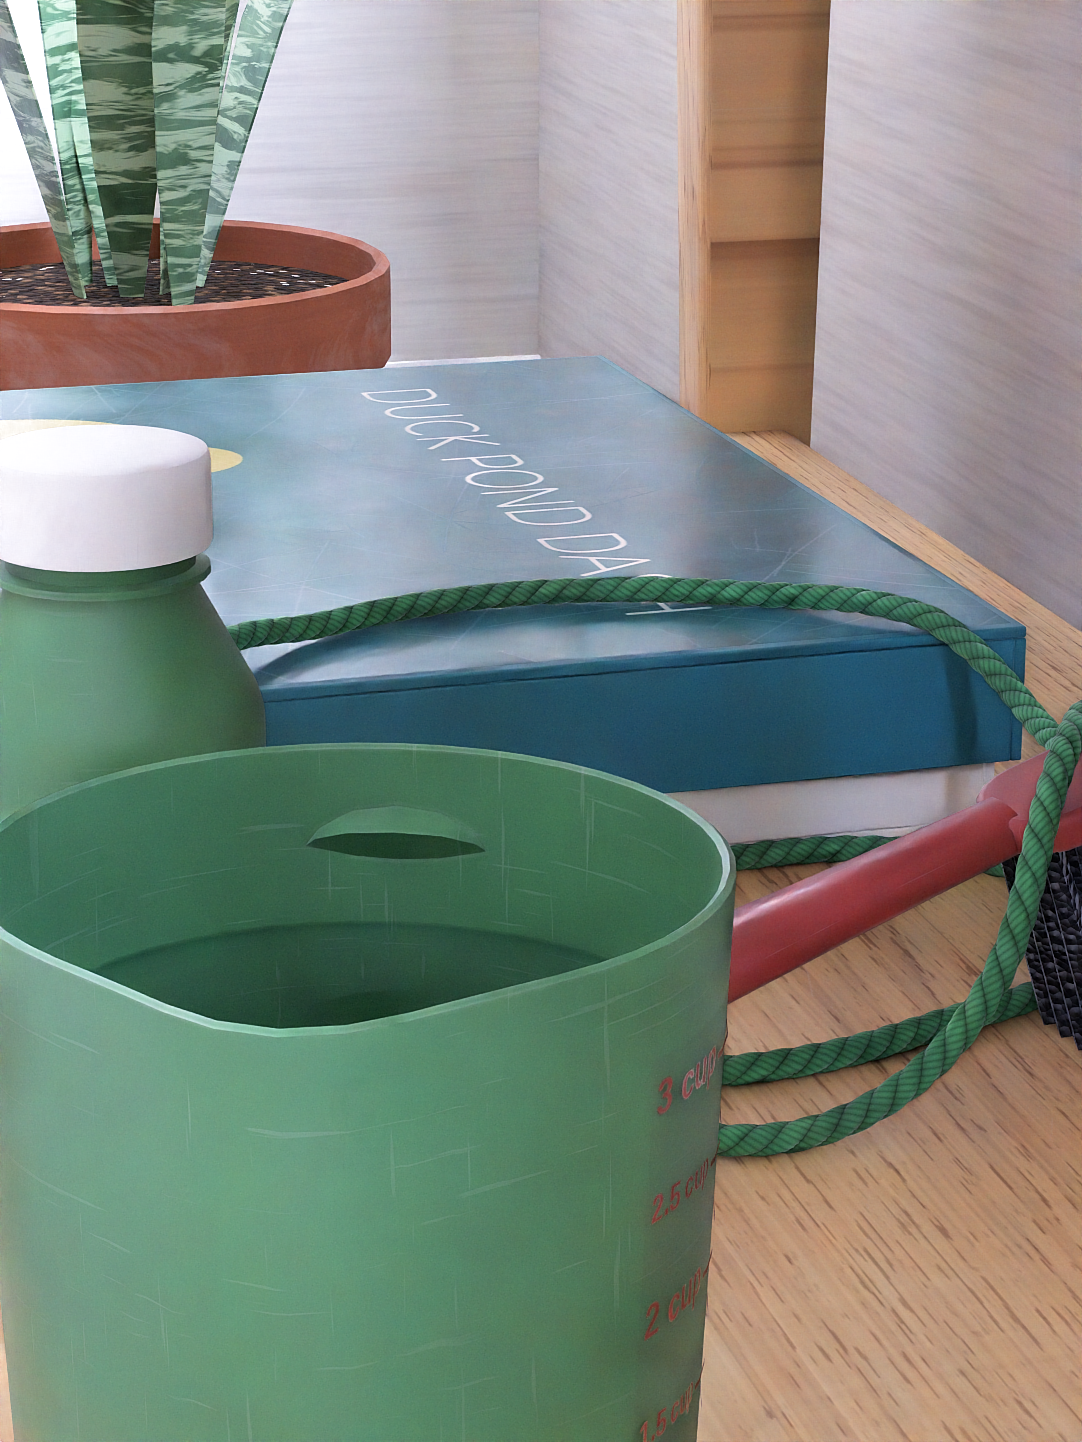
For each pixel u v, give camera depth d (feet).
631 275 5.732
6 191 6.006
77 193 5.226
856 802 2.947
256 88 5.192
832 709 2.899
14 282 5.298
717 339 4.318
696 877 1.692
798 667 2.880
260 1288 1.493
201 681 2.082
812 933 2.423
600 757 2.853
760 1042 2.559
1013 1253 2.240
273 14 5.189
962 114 4.338
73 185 5.217
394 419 3.628
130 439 2.113
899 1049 2.527
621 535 3.197
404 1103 1.472
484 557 3.124
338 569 3.086
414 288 6.229
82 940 1.747
